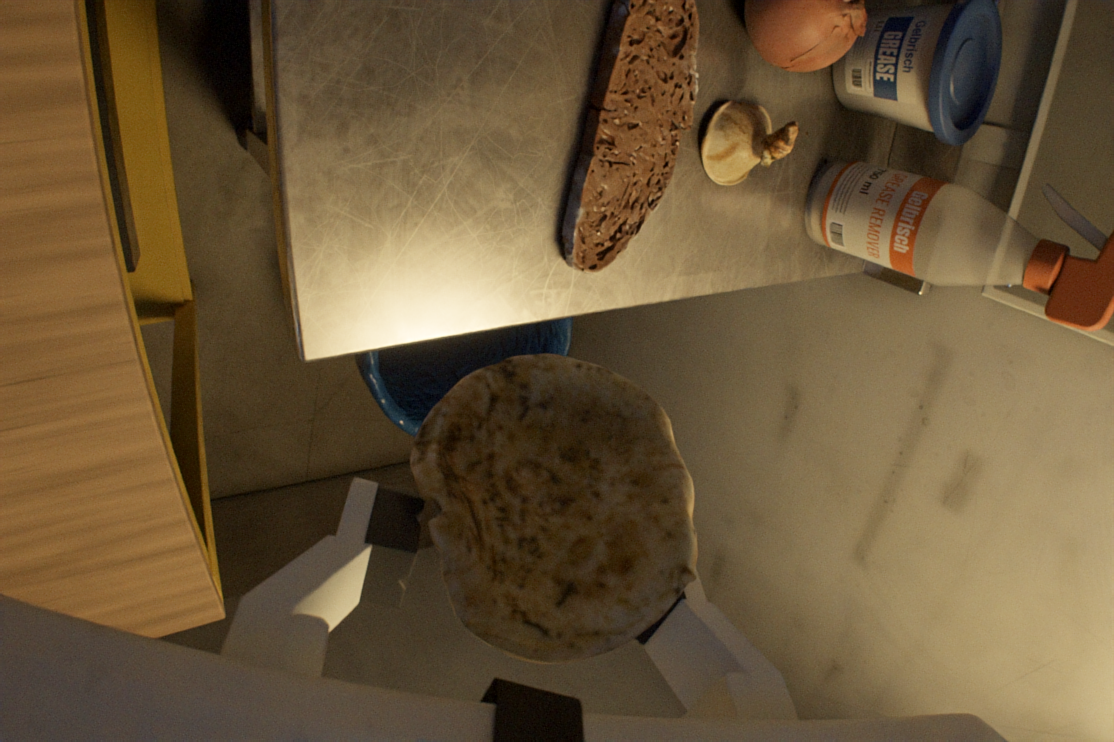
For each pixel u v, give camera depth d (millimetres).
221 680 58
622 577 103
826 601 679
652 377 901
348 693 63
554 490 117
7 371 246
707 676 104
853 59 377
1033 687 460
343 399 1254
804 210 453
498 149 289
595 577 104
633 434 122
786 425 693
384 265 283
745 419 750
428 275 299
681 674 109
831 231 436
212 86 852
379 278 284
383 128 253
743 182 399
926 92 340
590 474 119
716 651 102
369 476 1338
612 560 106
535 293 342
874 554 610
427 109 260
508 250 319
